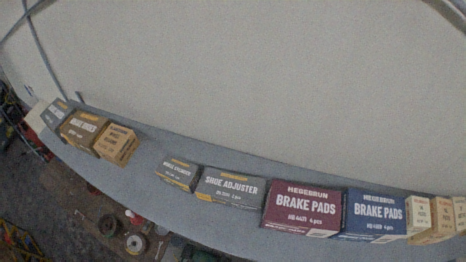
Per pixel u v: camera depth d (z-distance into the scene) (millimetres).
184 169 422
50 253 1531
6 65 1083
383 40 207
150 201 416
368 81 267
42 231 1736
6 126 2744
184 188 419
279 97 364
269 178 466
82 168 462
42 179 1579
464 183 283
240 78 361
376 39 212
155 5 288
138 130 571
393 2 159
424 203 272
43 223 1843
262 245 353
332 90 310
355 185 438
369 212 302
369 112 308
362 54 240
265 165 492
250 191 397
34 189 2229
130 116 622
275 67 319
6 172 2274
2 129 2664
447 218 207
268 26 268
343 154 417
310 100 343
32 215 1860
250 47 306
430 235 220
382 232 266
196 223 387
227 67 352
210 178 418
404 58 207
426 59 184
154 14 304
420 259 242
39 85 850
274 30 269
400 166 371
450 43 136
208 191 397
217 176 422
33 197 2110
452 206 221
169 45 351
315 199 345
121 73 463
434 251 236
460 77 154
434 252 234
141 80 458
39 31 428
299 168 483
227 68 353
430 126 256
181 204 417
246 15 265
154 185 447
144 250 1229
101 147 446
